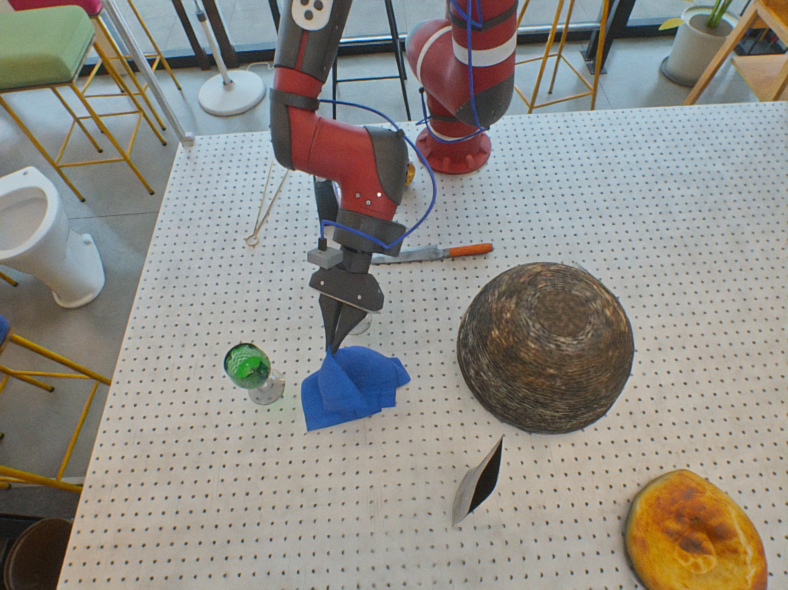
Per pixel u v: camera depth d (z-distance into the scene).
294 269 1.056
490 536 0.762
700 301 0.975
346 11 0.607
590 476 0.804
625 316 0.810
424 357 0.933
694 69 2.452
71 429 1.655
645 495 0.757
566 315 0.774
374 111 0.697
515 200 1.139
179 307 1.015
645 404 0.866
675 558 0.715
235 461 0.840
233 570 0.749
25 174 1.811
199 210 1.161
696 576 0.695
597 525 0.764
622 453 0.822
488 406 0.857
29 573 1.277
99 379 1.513
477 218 1.114
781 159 1.182
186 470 0.834
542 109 2.469
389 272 1.044
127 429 0.877
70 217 2.193
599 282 0.828
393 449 0.841
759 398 0.862
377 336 0.961
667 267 1.022
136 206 2.212
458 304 0.993
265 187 1.187
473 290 1.010
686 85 2.520
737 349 0.915
